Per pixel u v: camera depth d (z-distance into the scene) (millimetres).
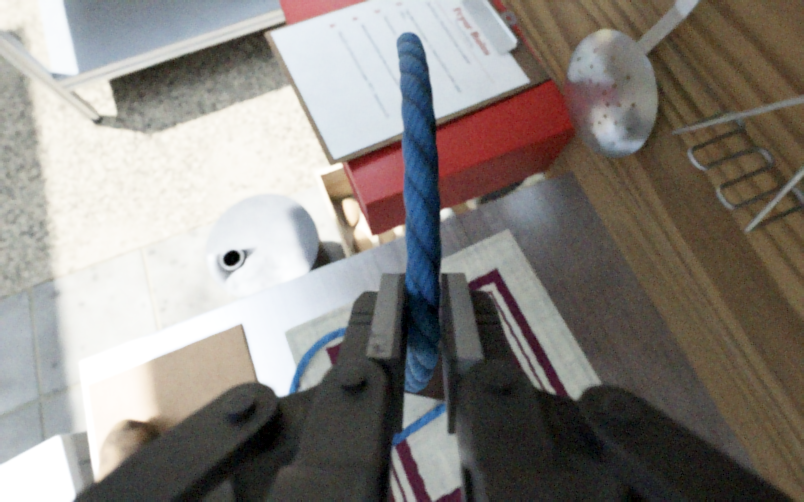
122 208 1475
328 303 453
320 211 1467
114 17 1464
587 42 381
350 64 496
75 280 1383
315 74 488
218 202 1481
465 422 65
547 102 495
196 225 1452
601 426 58
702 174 356
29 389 1268
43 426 1238
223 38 1497
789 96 271
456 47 512
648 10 347
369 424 60
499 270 465
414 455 402
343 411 62
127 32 1441
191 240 1431
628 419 57
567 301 454
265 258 1028
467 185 522
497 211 490
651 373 428
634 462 53
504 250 473
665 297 460
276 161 1536
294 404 70
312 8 546
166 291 1370
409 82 106
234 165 1530
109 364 432
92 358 434
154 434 390
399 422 83
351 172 464
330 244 1425
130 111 1614
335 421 61
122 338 1318
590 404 62
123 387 420
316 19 519
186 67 1687
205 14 1469
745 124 305
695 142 351
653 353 435
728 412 433
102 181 1510
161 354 431
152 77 1675
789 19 256
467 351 76
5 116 1608
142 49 1415
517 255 471
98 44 1423
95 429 407
